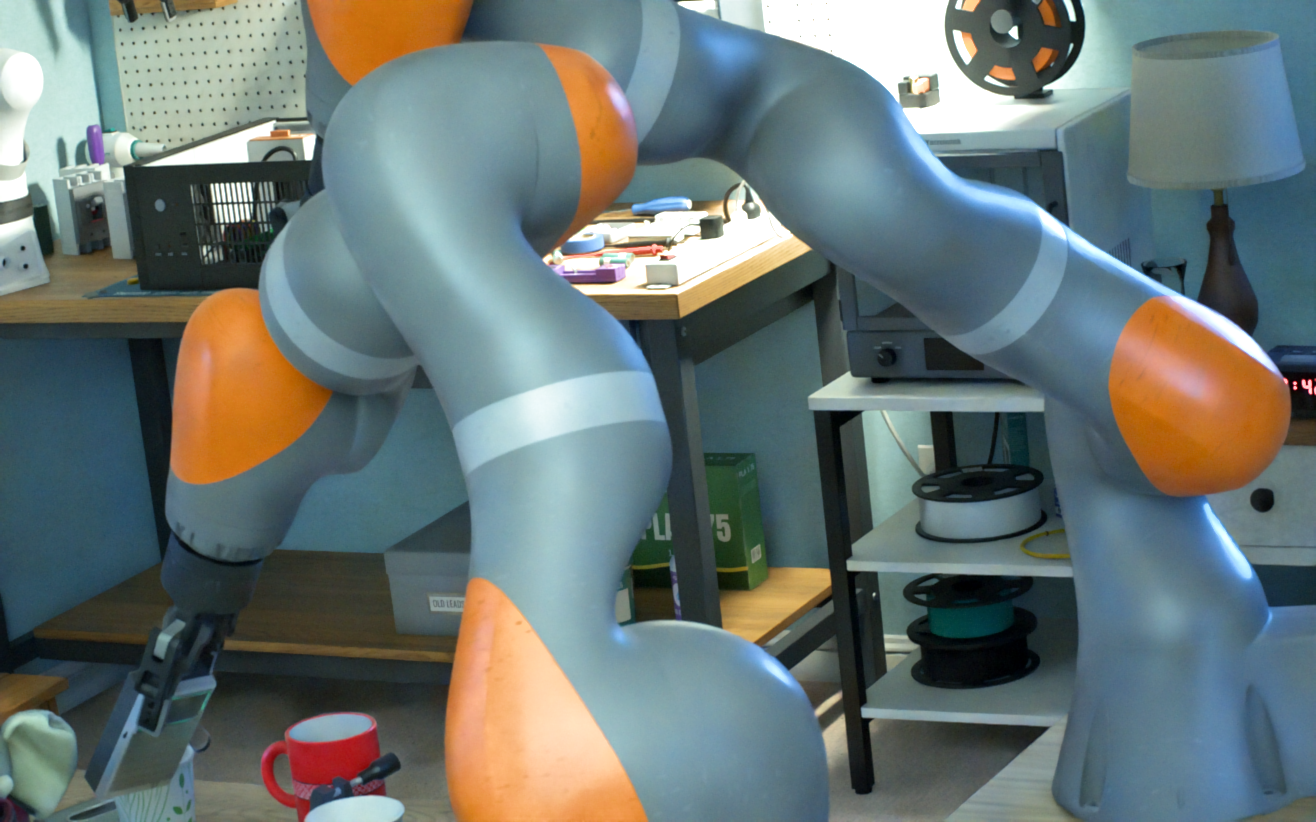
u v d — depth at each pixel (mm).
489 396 2107
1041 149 4892
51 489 5791
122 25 5817
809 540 5475
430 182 2106
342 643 5292
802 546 5484
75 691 5830
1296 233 4957
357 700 5695
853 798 4958
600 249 5056
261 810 2963
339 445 2489
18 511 5707
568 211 2188
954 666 4976
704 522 4811
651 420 2124
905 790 4965
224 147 5315
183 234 5092
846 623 4905
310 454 2473
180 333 5139
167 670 2537
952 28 4861
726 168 5372
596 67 2206
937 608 4989
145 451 5931
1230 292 4693
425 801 2941
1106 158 4764
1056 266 2716
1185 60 4560
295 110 5694
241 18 5698
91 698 5866
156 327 5157
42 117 5759
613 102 2194
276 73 5693
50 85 5778
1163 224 5053
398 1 2414
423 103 2120
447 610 5255
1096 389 2748
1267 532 4477
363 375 2335
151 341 5877
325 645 5292
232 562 2541
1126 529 2883
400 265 2115
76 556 5855
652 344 4750
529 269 2119
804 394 5411
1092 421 2782
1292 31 4879
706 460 5326
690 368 4769
